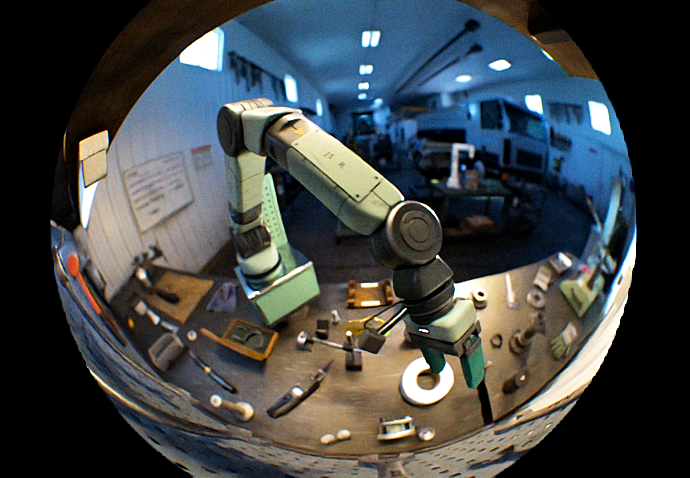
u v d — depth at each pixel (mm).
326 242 2884
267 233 524
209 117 2235
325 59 6038
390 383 394
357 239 2871
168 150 1518
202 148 2200
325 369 464
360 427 269
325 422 289
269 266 542
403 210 184
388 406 323
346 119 22397
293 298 602
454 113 5067
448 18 2075
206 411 206
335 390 392
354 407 334
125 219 912
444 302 161
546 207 2981
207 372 363
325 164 192
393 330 578
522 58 2059
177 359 379
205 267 2273
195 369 374
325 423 286
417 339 199
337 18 2898
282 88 4902
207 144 2322
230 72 2425
